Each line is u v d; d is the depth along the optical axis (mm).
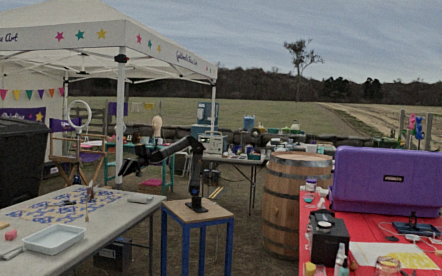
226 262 1904
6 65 4832
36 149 2638
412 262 1333
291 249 2859
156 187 4849
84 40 2657
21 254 1247
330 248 1289
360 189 1942
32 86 5405
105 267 2579
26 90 5184
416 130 3721
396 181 1888
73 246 1372
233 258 2923
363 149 1936
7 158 2334
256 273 2658
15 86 5040
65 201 1973
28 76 5296
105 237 1516
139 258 2818
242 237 3426
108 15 2783
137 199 2057
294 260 2879
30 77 5342
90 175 5885
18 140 2415
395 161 1885
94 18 2755
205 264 2783
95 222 1679
